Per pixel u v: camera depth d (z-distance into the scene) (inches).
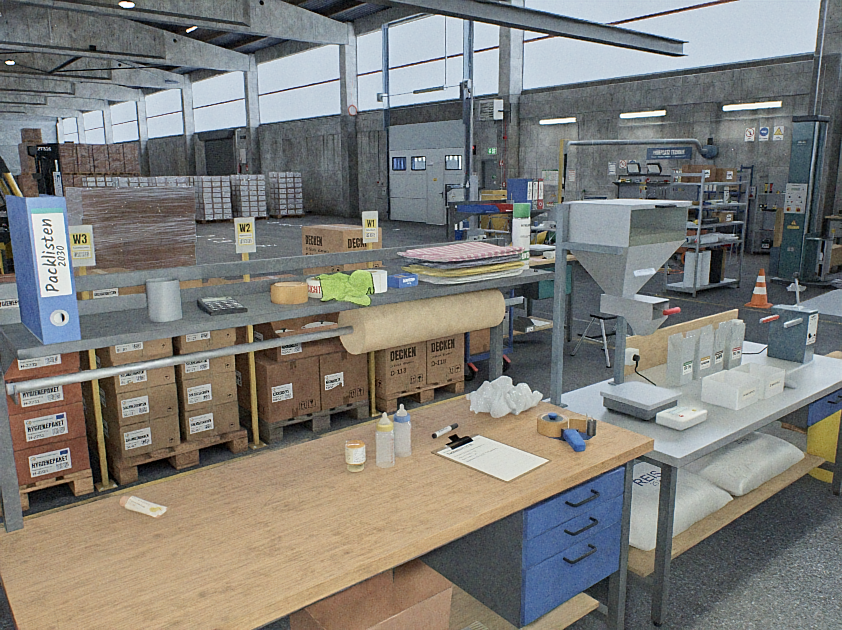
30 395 142.16
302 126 1168.85
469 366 230.11
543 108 751.77
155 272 74.81
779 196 568.60
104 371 67.42
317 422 187.98
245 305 75.03
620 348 129.22
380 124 992.15
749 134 581.75
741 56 583.01
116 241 277.98
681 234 114.66
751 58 576.75
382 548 66.18
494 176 834.41
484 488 78.58
